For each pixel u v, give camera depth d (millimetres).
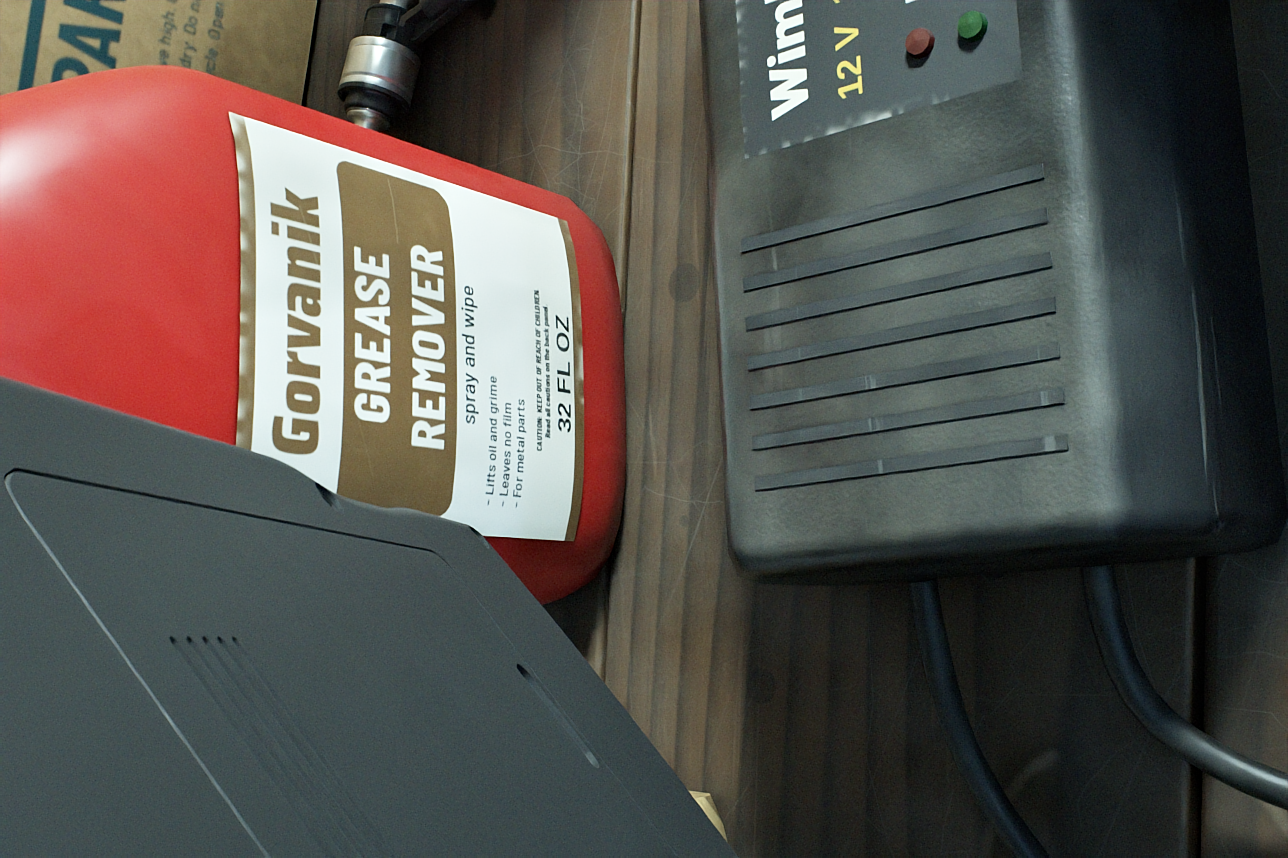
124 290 254
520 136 397
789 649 331
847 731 320
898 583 316
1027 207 246
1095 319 238
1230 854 270
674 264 361
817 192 271
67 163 253
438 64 419
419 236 309
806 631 328
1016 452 242
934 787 306
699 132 360
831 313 267
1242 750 271
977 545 247
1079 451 236
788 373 271
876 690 317
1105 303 238
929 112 259
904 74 262
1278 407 273
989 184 250
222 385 265
